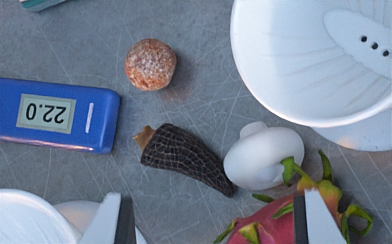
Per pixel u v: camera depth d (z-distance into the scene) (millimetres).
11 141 759
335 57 661
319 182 653
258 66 626
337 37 676
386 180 659
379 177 661
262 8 641
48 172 759
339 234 184
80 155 750
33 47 780
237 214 696
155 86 711
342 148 673
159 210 719
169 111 727
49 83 750
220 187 692
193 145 696
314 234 184
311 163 680
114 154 739
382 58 662
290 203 621
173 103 726
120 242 187
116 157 738
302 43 657
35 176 763
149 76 705
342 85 639
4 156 776
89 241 185
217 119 711
